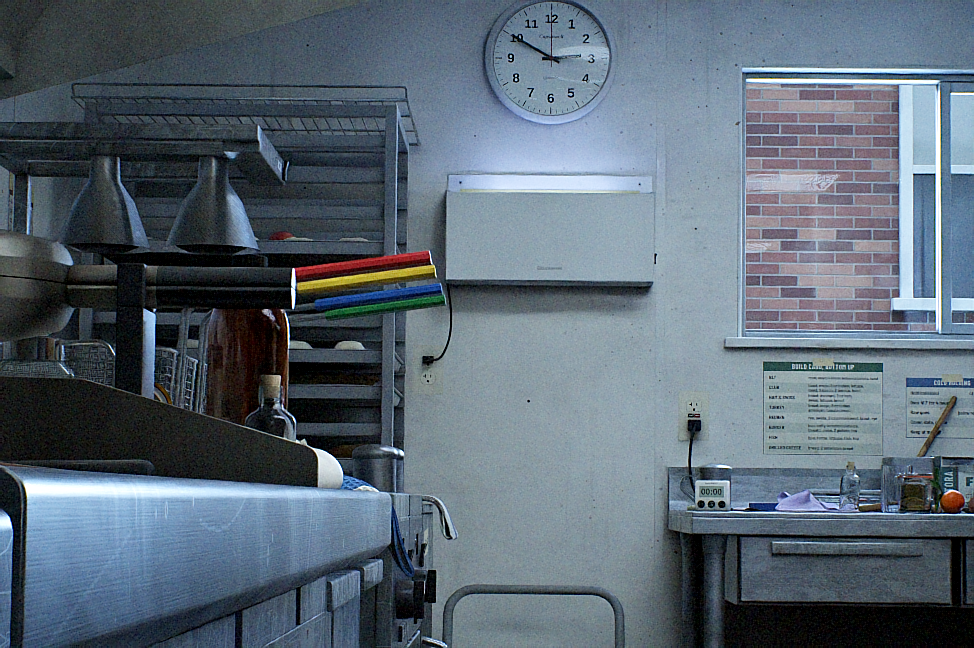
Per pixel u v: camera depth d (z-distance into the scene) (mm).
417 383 5334
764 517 4569
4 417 1627
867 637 5282
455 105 5387
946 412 5276
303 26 5406
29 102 4608
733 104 5380
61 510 445
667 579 5297
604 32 5359
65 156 3794
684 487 5263
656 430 5322
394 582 2706
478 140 5380
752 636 5285
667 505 5310
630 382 5333
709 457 5318
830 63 5384
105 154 3767
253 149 3599
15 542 412
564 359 5339
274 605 1269
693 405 5321
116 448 1624
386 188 4801
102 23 4139
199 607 645
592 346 5340
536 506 5314
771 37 5391
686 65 5388
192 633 947
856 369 5328
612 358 5338
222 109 4818
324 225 5370
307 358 4801
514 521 5312
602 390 5332
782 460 5315
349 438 5252
